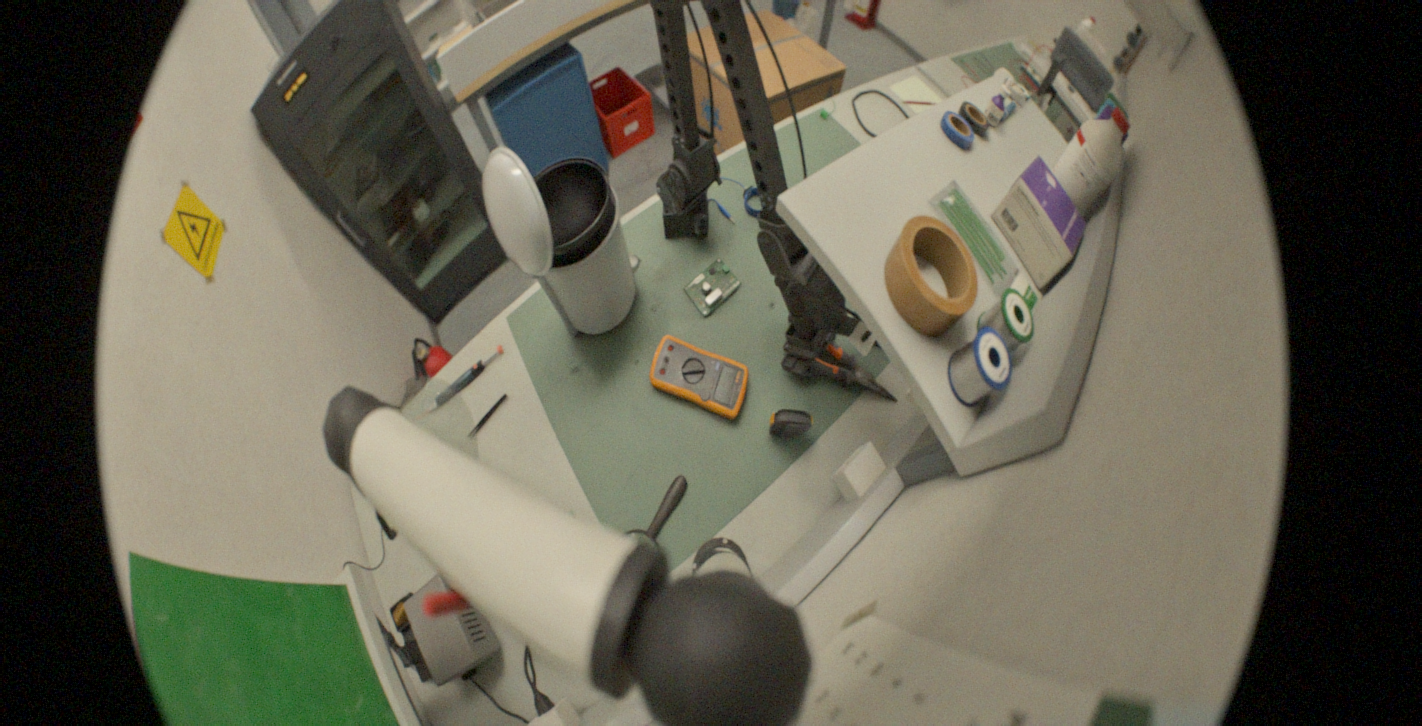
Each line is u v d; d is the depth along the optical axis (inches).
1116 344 6.89
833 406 27.46
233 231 15.25
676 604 5.63
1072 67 21.77
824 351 28.63
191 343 8.94
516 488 7.73
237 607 4.62
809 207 15.85
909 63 94.50
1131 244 8.12
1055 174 13.78
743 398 27.86
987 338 11.69
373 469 7.66
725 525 25.51
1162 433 3.29
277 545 14.69
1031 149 18.05
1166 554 2.03
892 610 10.37
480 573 6.23
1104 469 5.04
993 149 17.60
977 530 9.42
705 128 70.31
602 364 28.91
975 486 11.74
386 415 8.91
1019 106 19.66
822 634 13.08
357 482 8.23
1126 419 4.92
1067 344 8.56
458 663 19.22
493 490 7.28
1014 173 17.08
